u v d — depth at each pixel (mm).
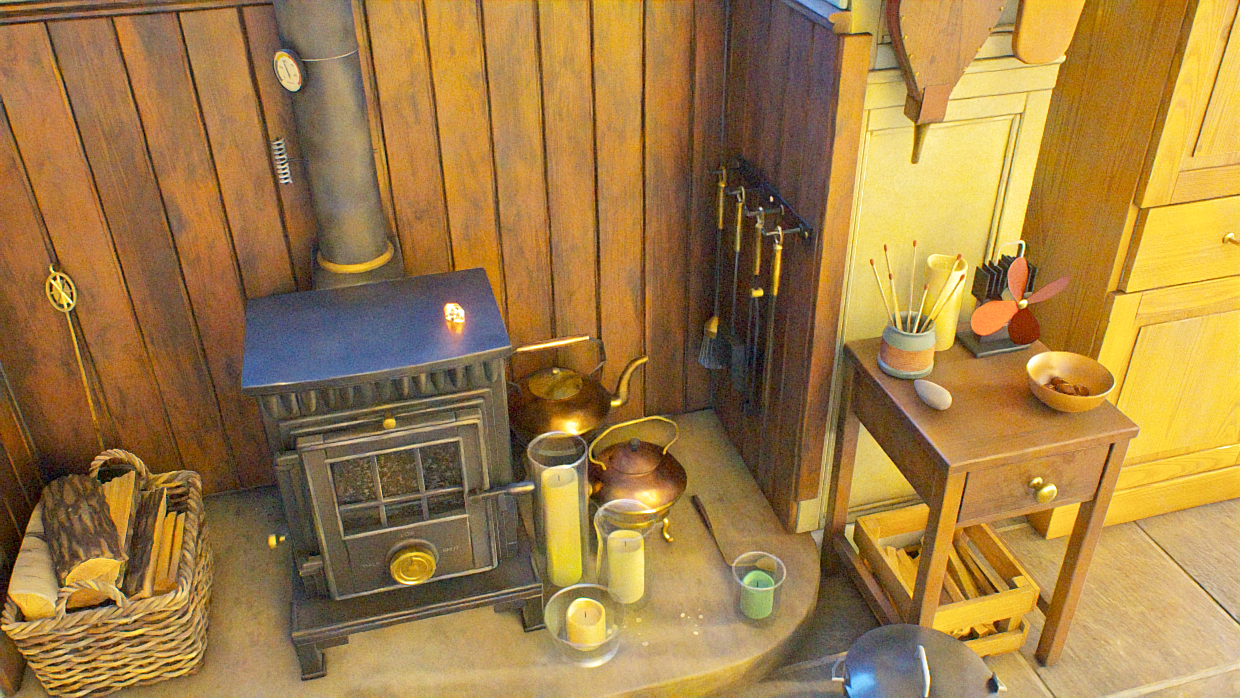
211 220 1795
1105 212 1742
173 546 1761
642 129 1925
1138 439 1973
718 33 1865
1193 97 1575
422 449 1741
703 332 2208
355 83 1610
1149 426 1961
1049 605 1750
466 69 1777
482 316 1622
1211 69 1565
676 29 1840
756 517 2012
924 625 1623
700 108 1933
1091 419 1521
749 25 1760
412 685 1680
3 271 1746
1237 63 1567
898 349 1595
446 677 1693
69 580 1564
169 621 1616
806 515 1940
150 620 1597
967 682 1466
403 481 1711
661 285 2116
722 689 1729
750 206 1887
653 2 1804
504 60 1787
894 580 1772
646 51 1847
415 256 1935
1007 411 1541
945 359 1663
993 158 1641
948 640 1540
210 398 1975
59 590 1614
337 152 1638
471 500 1614
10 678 1663
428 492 1611
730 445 2205
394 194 1860
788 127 1667
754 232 1888
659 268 2094
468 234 1941
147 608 1579
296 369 1500
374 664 1718
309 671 1685
